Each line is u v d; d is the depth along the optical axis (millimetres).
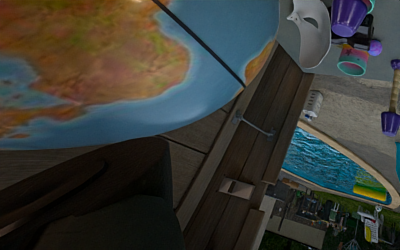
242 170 1060
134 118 241
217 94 276
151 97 235
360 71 697
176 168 807
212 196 1019
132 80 223
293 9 642
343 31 340
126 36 214
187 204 833
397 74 689
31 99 213
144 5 218
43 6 204
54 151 614
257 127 1042
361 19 347
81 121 229
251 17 278
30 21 203
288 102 1202
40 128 227
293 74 1280
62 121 226
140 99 232
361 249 17577
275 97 1219
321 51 593
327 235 18354
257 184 1029
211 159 892
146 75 225
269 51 332
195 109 270
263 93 1234
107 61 213
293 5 629
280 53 1352
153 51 223
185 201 827
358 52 667
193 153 850
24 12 203
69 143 248
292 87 1242
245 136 1130
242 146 1108
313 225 17151
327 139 4665
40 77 209
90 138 246
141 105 235
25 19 203
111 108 228
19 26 203
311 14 597
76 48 207
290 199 14927
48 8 204
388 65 736
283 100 1209
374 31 630
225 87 278
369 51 636
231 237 952
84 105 221
